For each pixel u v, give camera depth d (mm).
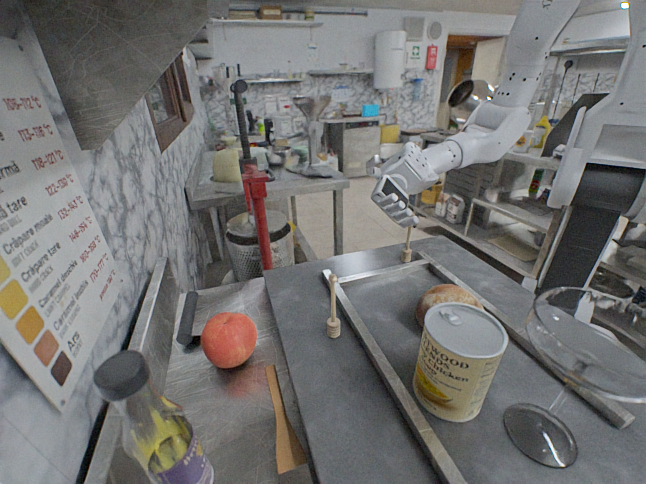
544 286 886
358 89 4462
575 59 1618
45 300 248
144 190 628
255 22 3517
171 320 509
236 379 423
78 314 293
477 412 328
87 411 292
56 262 273
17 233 230
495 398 344
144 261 548
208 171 1562
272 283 572
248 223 930
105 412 324
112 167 476
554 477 270
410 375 378
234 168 1185
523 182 2232
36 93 285
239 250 893
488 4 4002
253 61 3870
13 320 210
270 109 4178
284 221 941
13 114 247
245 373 432
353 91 4453
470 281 553
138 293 489
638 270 1300
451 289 435
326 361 403
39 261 250
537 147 1824
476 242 2143
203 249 1357
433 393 318
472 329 306
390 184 611
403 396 337
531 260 1899
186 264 920
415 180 638
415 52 4340
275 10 3505
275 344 480
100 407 316
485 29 4631
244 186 660
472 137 751
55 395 237
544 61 677
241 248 885
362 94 4516
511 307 484
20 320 217
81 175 371
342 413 337
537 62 668
